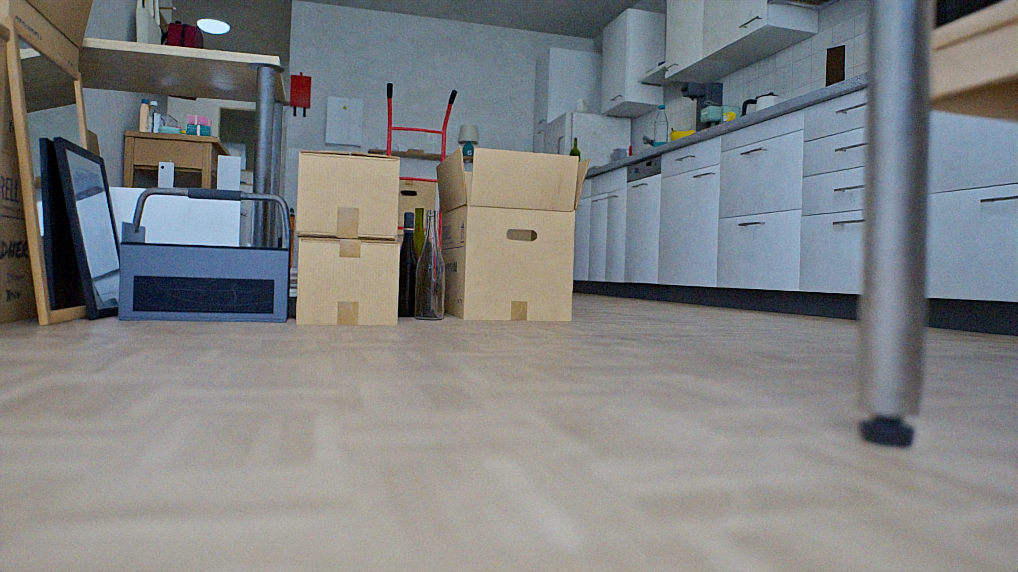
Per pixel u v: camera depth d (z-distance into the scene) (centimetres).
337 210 154.7
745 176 310.4
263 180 186.7
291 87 567.1
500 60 620.5
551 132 566.4
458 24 609.6
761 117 294.1
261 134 186.4
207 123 336.5
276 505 36.6
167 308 148.2
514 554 31.3
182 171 329.3
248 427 54.0
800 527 35.8
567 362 101.8
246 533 32.5
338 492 39.1
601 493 40.7
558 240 193.2
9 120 129.7
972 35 75.5
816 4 338.4
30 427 50.8
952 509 39.1
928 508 39.2
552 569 29.8
